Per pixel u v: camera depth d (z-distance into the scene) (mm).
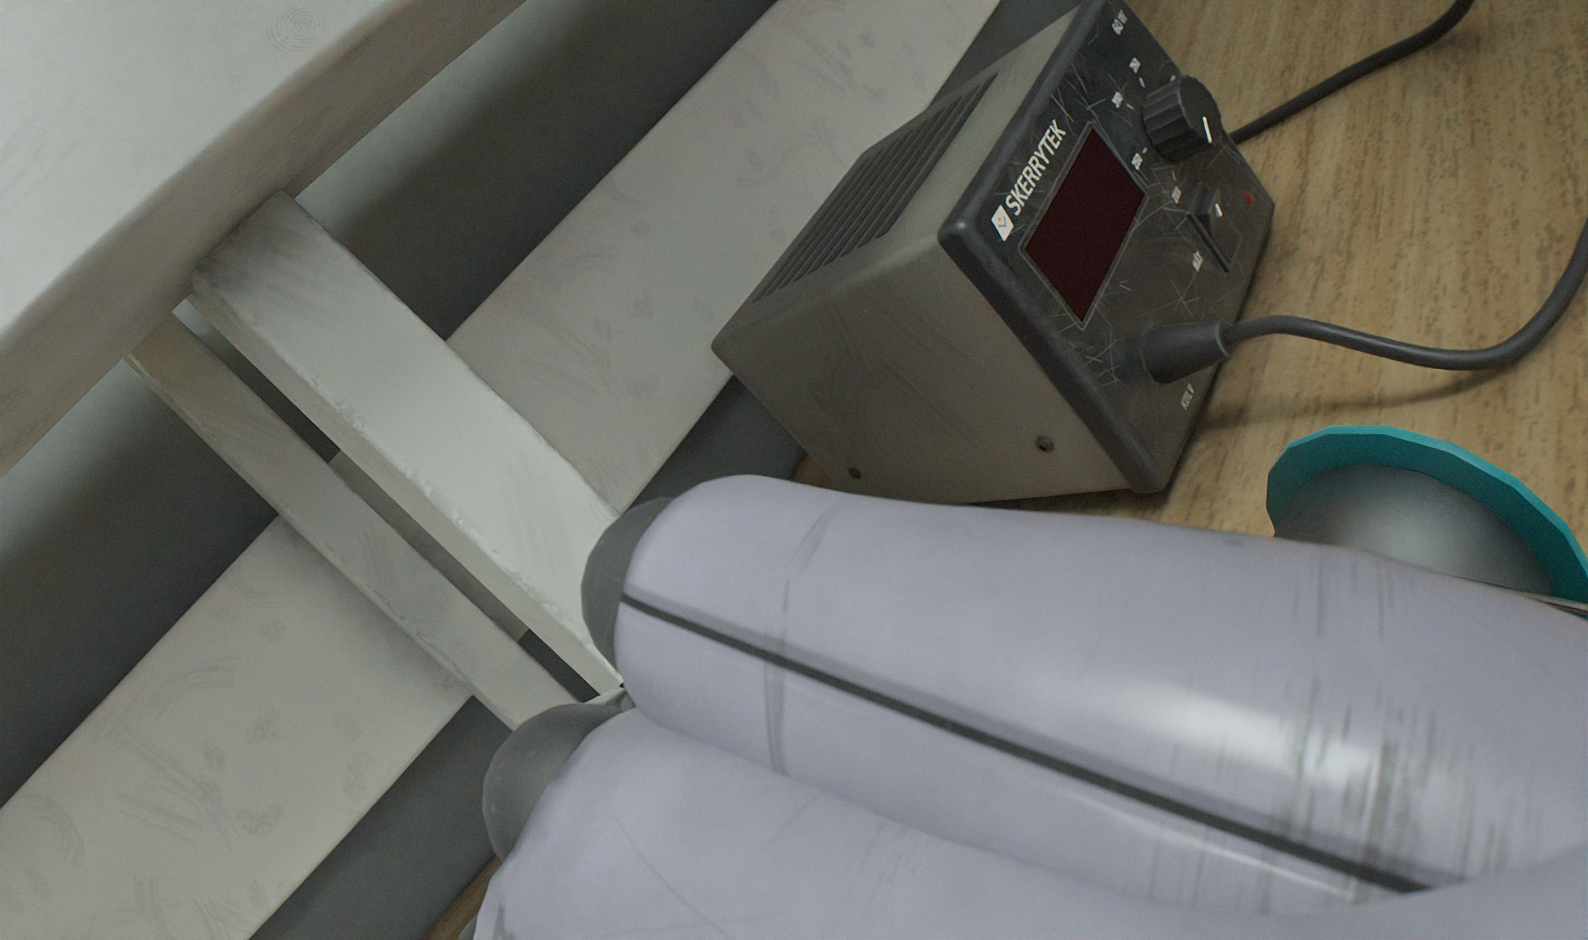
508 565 164
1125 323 206
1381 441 87
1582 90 126
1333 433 95
